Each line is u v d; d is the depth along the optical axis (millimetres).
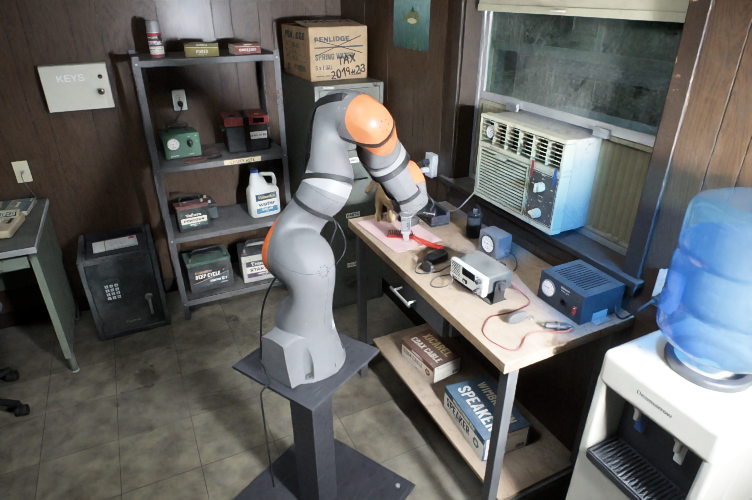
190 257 2978
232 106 2950
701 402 1036
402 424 2265
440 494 1947
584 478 1350
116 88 2647
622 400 1294
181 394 2425
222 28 2753
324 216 1390
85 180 2763
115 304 2736
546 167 1647
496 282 1550
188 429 2231
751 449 1052
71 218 2811
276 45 2917
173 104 2804
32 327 2899
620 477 1226
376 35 2655
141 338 2815
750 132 1136
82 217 2835
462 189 2168
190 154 2716
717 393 1060
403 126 2594
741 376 1107
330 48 2563
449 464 2073
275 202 3023
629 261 1493
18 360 2636
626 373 1149
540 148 1710
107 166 2784
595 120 1620
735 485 1113
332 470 1833
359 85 2558
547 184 1657
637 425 1242
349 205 2828
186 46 2423
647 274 1461
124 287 2720
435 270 1774
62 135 2625
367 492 1939
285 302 1444
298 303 1387
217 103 2906
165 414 2309
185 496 1931
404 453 2122
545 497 1935
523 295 1630
